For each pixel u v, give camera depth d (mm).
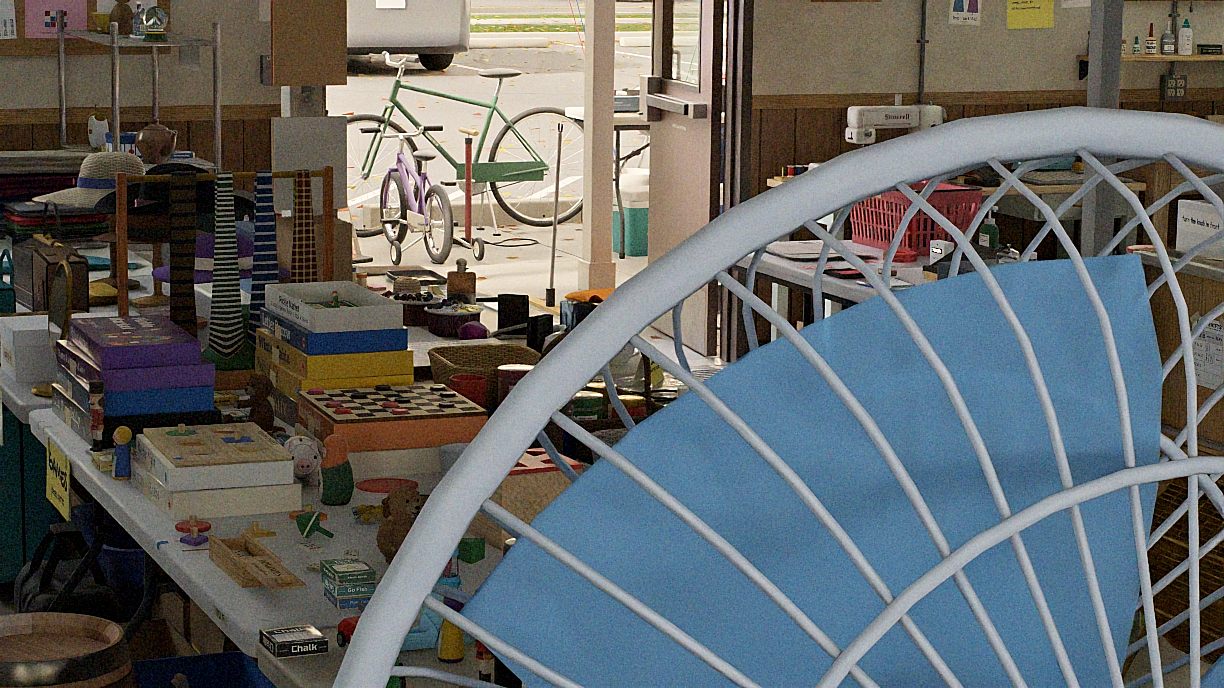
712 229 399
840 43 10390
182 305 5812
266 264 5873
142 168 7246
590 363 392
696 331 10681
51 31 9167
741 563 373
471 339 6390
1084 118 419
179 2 9343
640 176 14047
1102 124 420
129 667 4488
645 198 13527
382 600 387
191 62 8862
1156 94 10998
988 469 383
